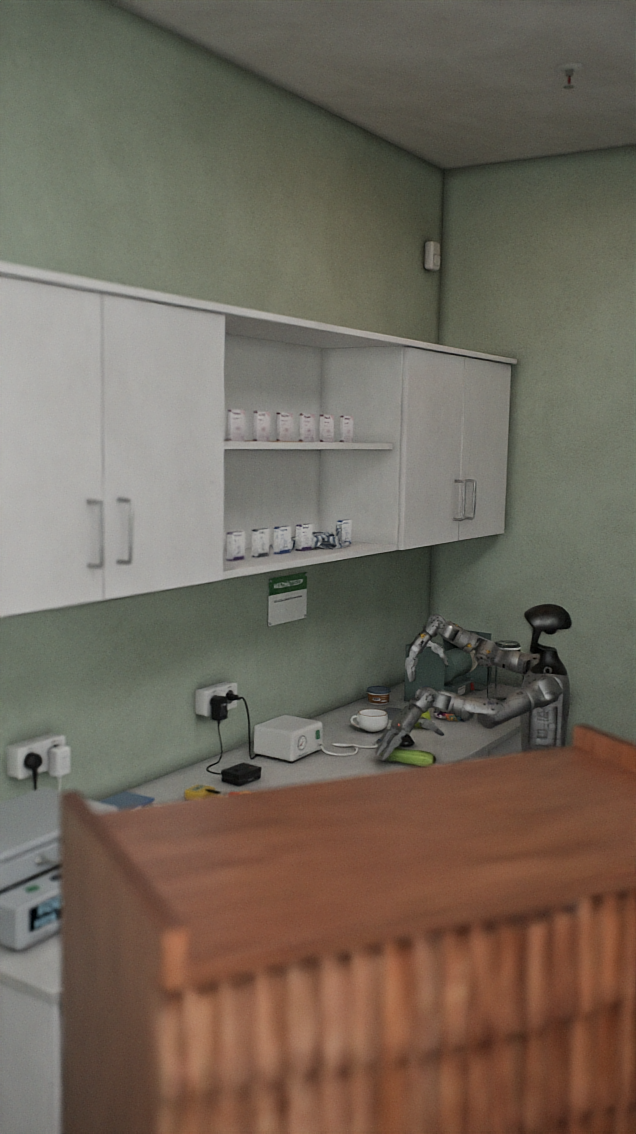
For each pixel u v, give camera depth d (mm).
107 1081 1271
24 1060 1836
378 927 1163
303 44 2733
